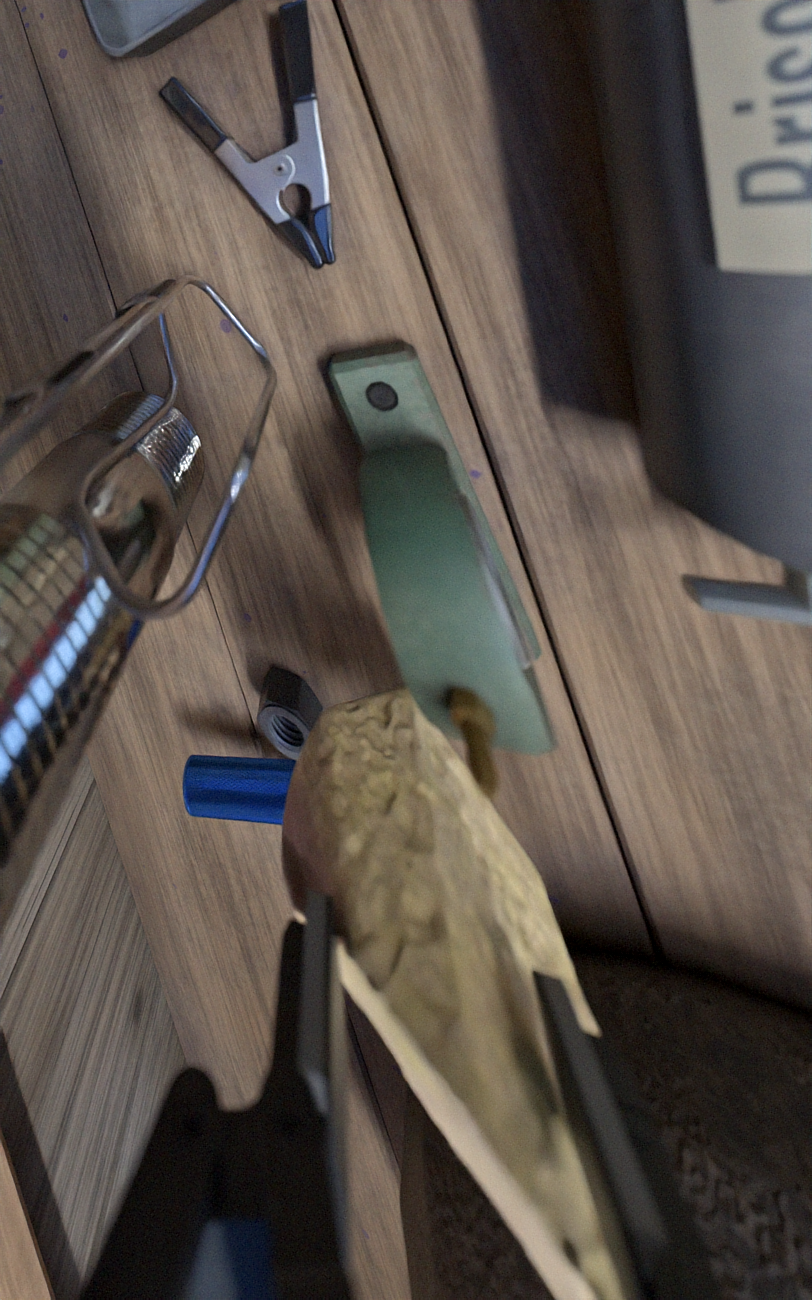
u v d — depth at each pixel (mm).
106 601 132
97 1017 253
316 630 199
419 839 114
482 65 143
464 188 150
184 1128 74
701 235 94
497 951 102
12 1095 211
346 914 107
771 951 141
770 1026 130
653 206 102
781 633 129
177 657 242
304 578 198
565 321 143
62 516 145
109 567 127
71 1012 243
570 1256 72
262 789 199
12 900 91
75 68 217
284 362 188
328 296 176
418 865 109
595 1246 76
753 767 137
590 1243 76
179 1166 70
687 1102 124
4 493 293
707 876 146
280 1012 91
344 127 164
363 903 106
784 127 81
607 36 105
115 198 217
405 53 152
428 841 112
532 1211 73
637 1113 78
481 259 151
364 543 183
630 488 141
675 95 93
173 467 187
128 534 150
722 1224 110
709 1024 133
